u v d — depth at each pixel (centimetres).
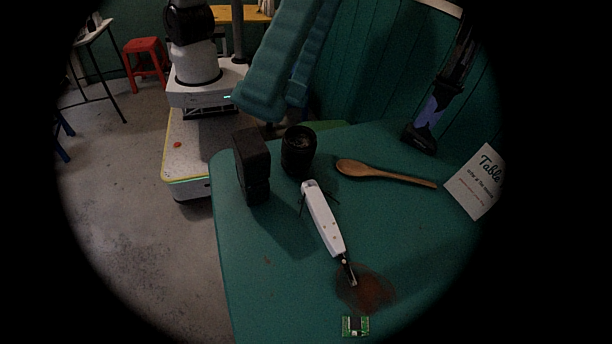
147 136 145.2
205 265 87.8
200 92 75.9
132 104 173.4
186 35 65.4
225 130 113.5
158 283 79.7
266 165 26.6
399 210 35.9
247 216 33.8
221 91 78.2
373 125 54.0
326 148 46.6
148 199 109.1
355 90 117.1
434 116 42.1
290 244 30.9
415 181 39.4
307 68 34.6
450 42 59.7
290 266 28.5
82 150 130.3
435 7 60.6
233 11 80.3
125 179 117.0
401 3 74.8
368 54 101.0
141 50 163.2
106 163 124.3
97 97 179.9
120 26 174.2
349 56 116.7
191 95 76.1
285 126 162.9
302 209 35.3
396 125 54.8
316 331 22.6
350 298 25.6
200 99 77.9
